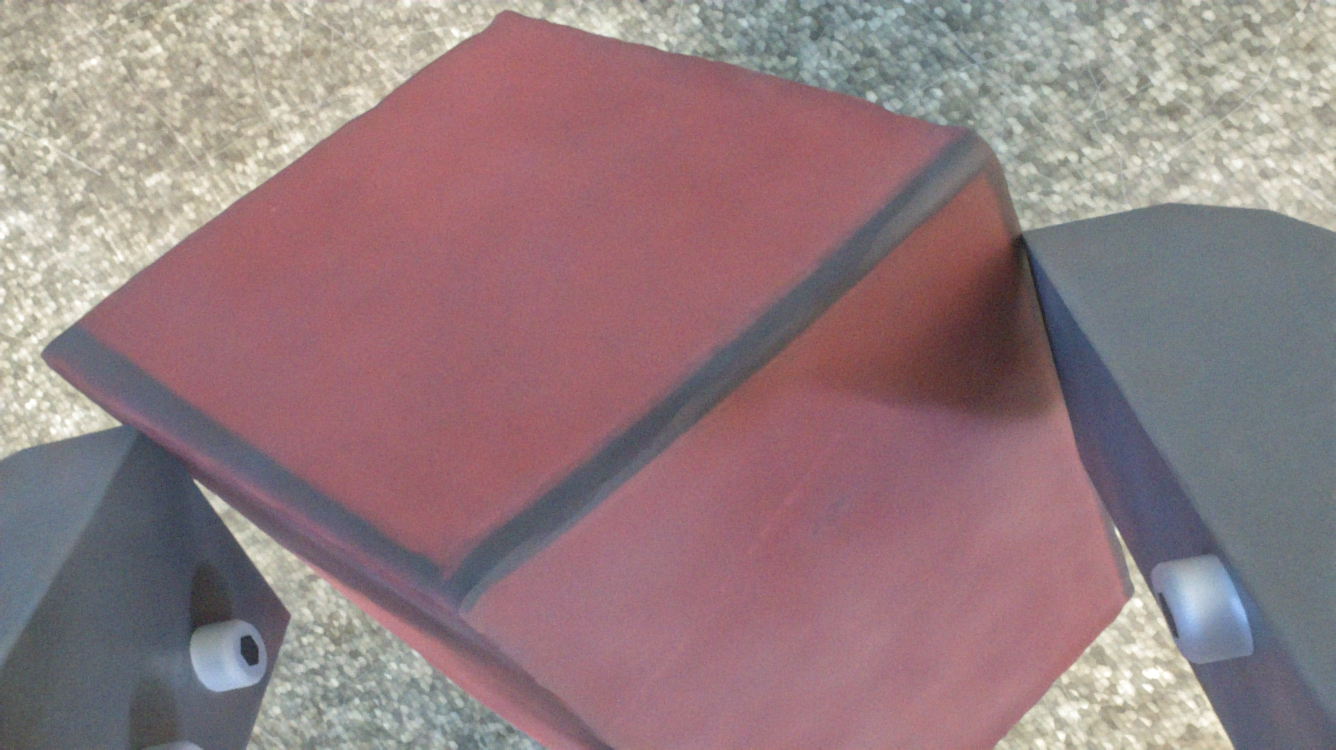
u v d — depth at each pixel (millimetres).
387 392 102
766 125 110
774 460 101
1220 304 93
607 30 331
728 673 110
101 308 118
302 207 119
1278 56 294
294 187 121
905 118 105
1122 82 302
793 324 96
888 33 314
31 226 373
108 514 106
